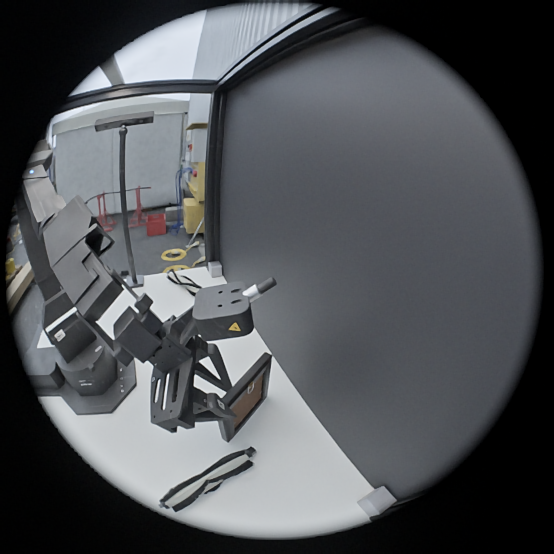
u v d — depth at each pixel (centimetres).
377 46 13.9
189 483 21.0
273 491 23.1
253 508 20.1
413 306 18.6
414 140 15.3
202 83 48.5
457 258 14.2
